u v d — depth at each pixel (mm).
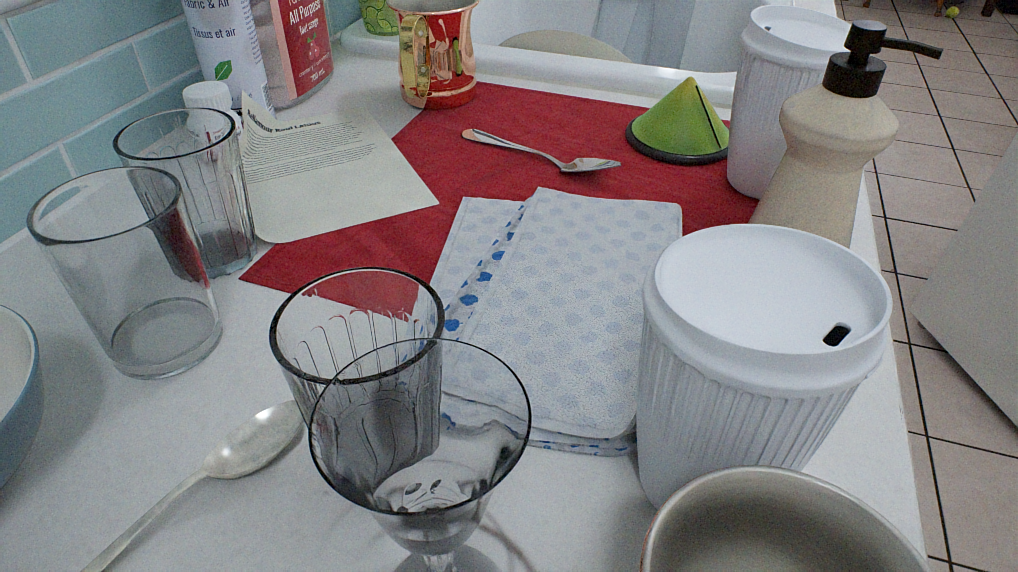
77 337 413
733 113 522
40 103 489
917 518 320
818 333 237
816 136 377
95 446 348
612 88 715
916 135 2652
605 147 614
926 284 1664
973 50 3449
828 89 379
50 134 502
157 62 584
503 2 1006
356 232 503
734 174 545
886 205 2235
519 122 653
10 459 291
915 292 1874
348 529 313
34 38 474
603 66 723
